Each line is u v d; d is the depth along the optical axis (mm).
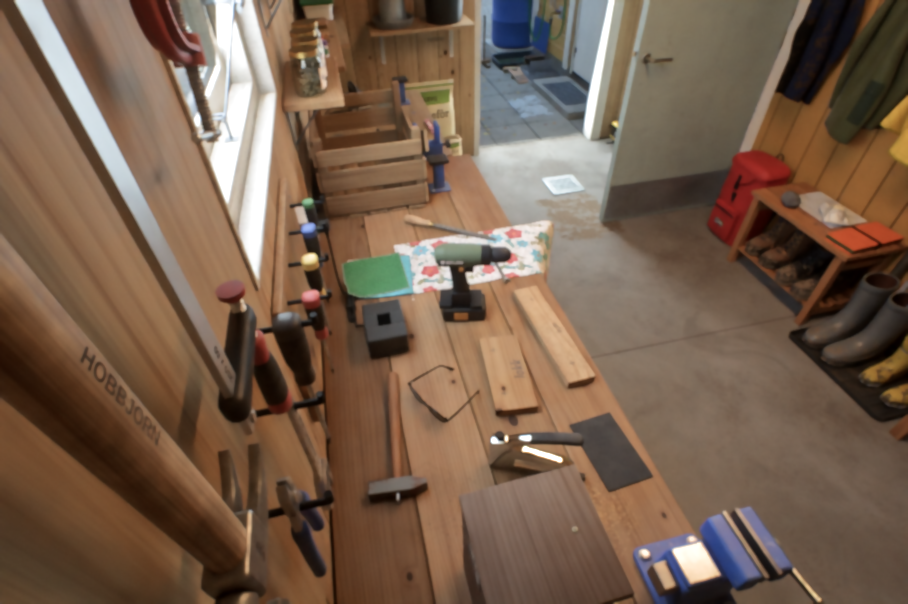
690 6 2374
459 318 1276
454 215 1672
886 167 2217
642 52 2472
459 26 3013
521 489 689
